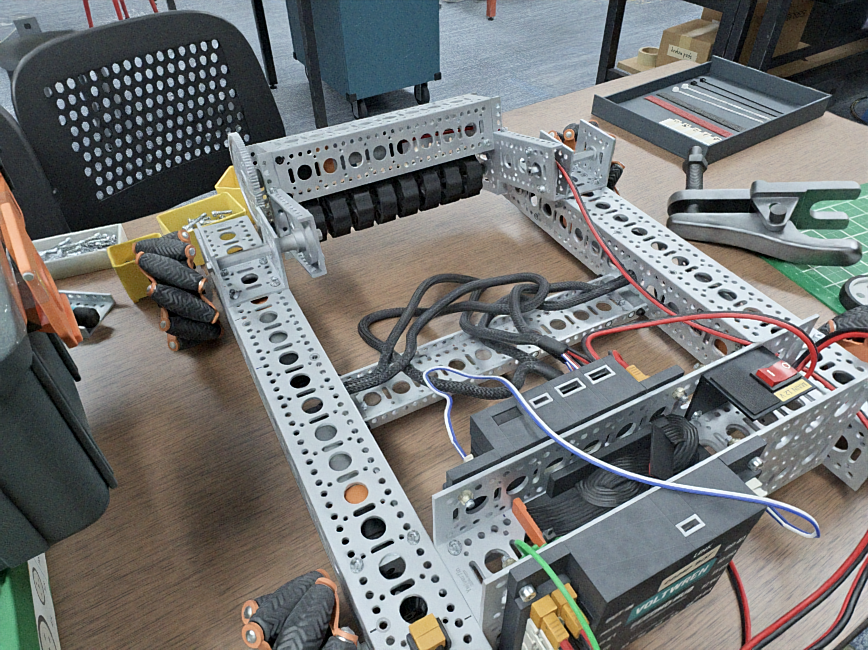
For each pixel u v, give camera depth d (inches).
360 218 22.79
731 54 82.19
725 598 14.49
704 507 10.89
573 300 19.75
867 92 105.43
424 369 18.67
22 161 34.64
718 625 14.05
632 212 21.56
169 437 18.25
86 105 40.53
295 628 10.57
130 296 22.55
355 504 13.31
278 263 18.38
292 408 15.31
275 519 16.21
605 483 13.12
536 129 32.78
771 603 14.39
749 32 96.74
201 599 14.70
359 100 98.06
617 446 13.23
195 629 14.20
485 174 25.32
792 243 22.50
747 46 98.17
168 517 16.31
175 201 46.99
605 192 22.63
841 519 15.91
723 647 13.70
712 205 24.78
